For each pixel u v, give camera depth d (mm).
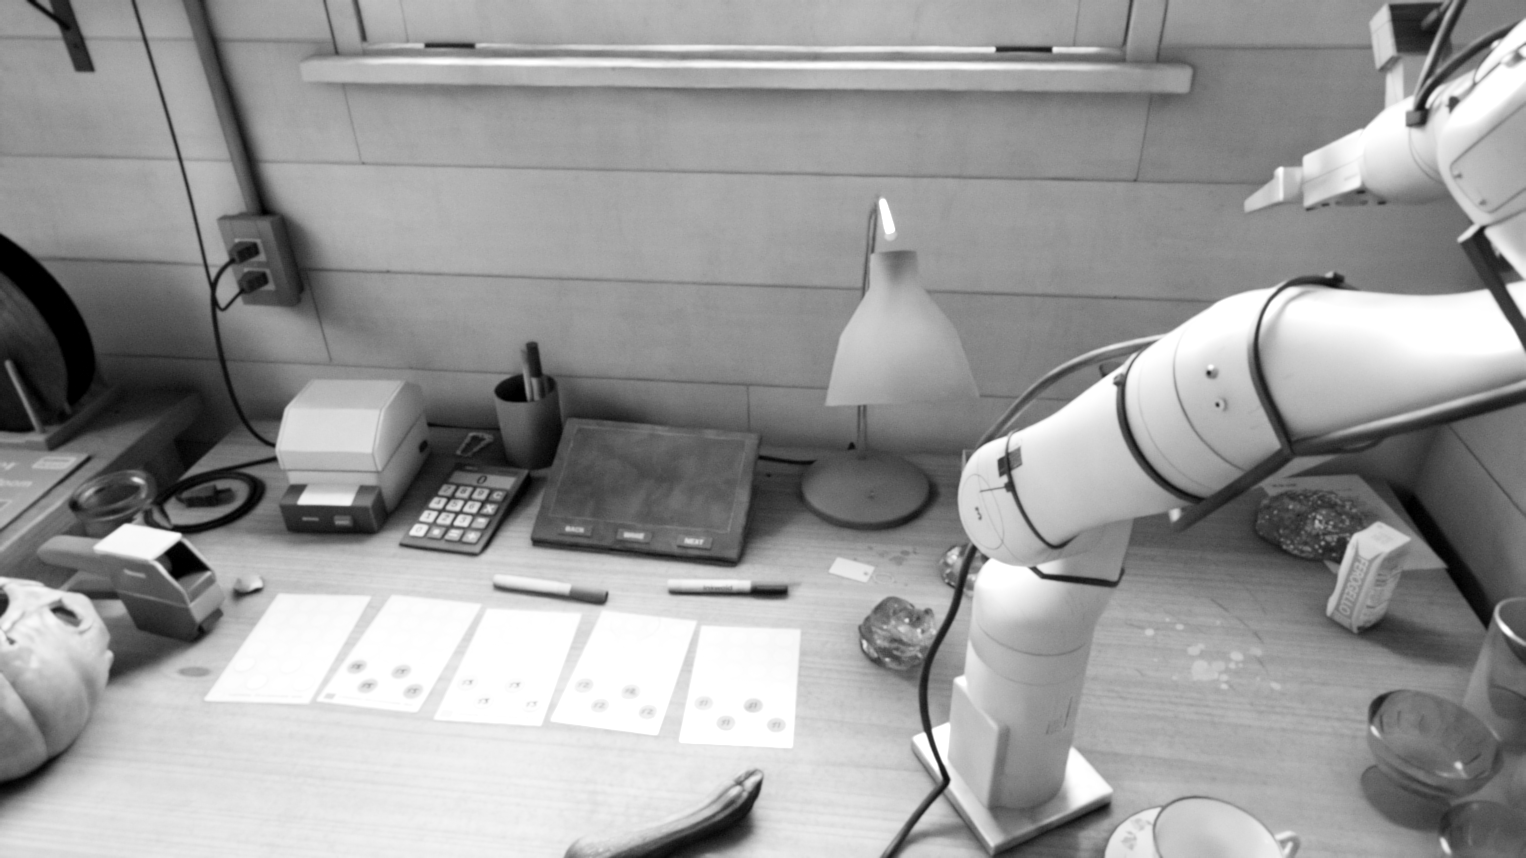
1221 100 1063
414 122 1191
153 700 979
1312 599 1066
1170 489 537
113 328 1405
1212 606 1060
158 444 1348
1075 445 594
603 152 1180
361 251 1291
